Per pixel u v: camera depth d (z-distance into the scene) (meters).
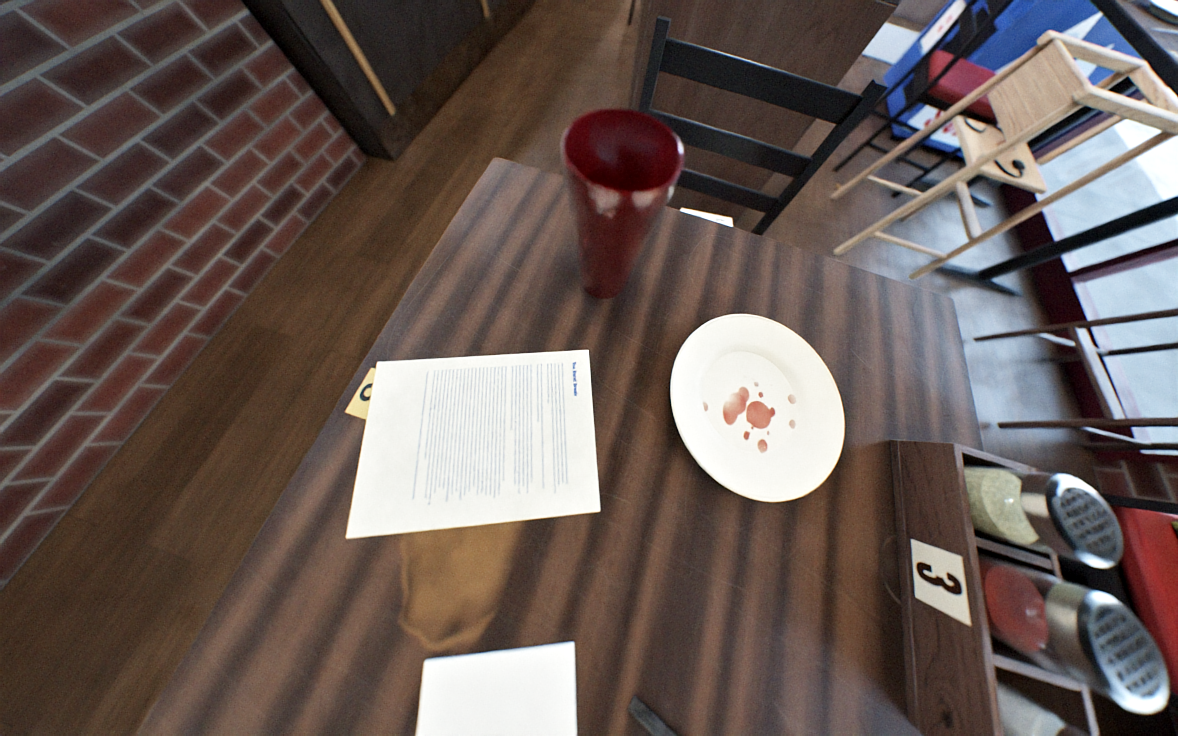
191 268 0.865
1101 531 0.180
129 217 0.724
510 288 0.309
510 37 1.763
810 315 0.332
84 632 0.682
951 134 1.605
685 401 0.265
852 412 0.294
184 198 0.807
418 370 0.269
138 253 0.757
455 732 0.185
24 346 0.635
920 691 0.208
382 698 0.190
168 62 0.707
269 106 0.923
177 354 0.891
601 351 0.293
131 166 0.703
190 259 0.857
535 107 1.537
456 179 1.307
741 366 0.296
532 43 1.759
